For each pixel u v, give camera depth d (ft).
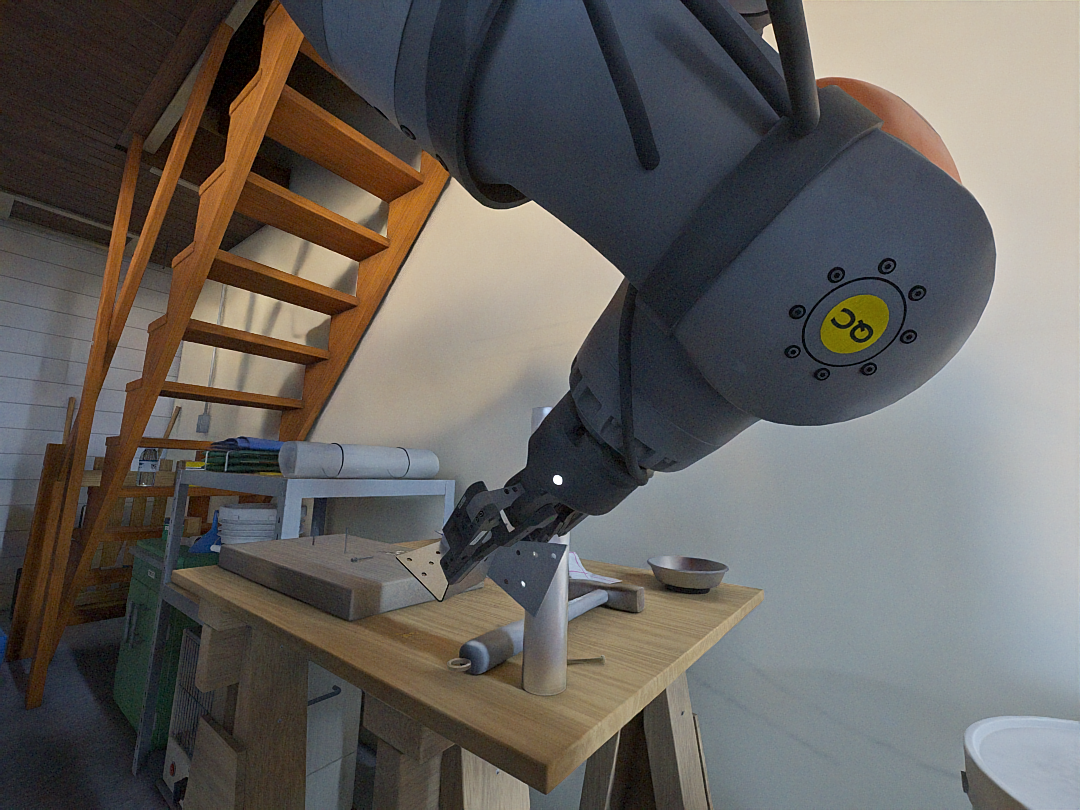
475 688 1.308
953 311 0.498
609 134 0.484
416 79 0.575
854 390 0.549
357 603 1.851
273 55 4.179
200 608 2.323
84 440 6.246
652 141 0.447
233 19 5.017
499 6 0.492
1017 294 2.476
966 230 0.468
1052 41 2.533
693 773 2.428
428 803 1.351
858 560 2.733
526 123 0.528
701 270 0.486
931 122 2.816
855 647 2.684
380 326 6.285
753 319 0.512
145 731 4.750
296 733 2.316
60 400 10.071
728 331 0.531
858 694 2.646
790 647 2.880
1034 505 2.329
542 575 1.194
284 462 3.876
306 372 7.026
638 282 0.556
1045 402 2.356
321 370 6.743
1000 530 2.390
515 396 4.590
